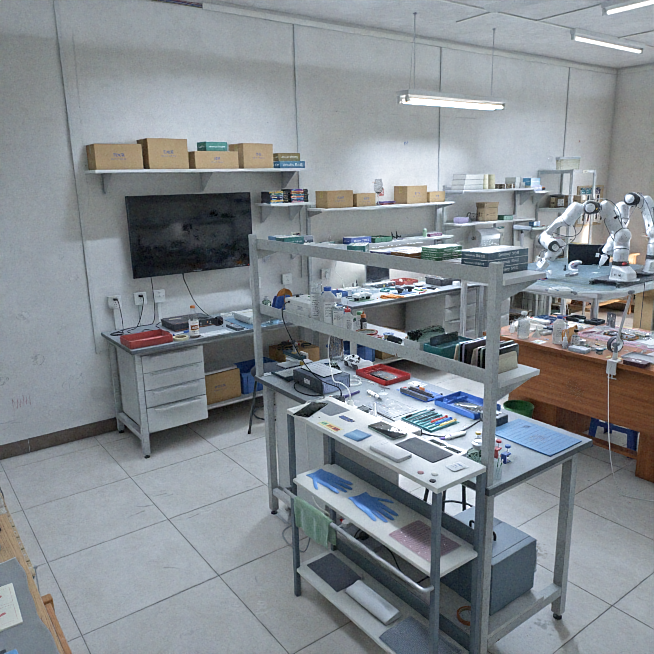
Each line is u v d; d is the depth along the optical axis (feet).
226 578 8.931
